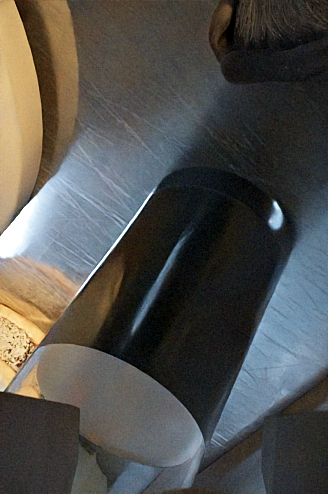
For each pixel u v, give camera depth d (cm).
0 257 36.8
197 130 25.7
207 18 22.5
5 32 24.3
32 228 33.9
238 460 46.5
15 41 24.8
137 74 25.2
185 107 25.2
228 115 24.7
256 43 18.2
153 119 26.2
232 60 18.1
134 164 28.2
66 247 33.8
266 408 35.5
